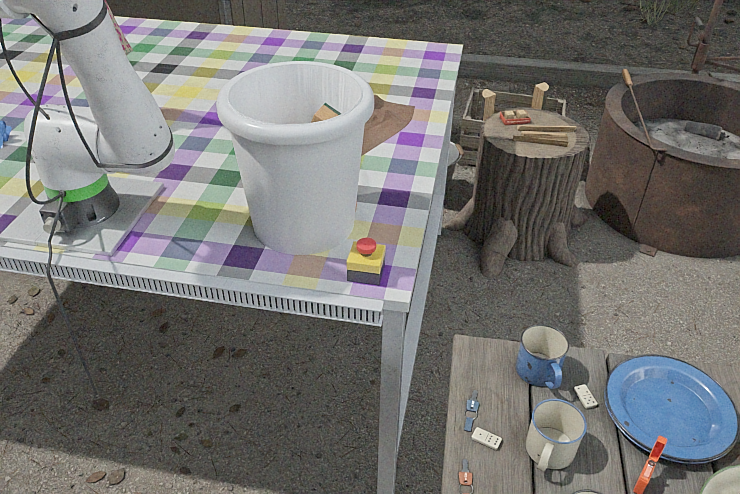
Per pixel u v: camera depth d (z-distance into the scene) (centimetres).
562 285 257.3
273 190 130.7
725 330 239.6
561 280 259.5
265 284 135.7
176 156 172.4
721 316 245.0
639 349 232.2
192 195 159.0
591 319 243.3
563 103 320.1
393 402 154.1
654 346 233.3
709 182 248.8
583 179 313.8
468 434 116.6
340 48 226.5
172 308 245.4
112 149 132.3
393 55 222.5
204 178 164.7
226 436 203.2
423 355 229.2
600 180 286.3
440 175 258.9
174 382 219.0
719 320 243.4
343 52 224.0
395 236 147.7
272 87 141.7
